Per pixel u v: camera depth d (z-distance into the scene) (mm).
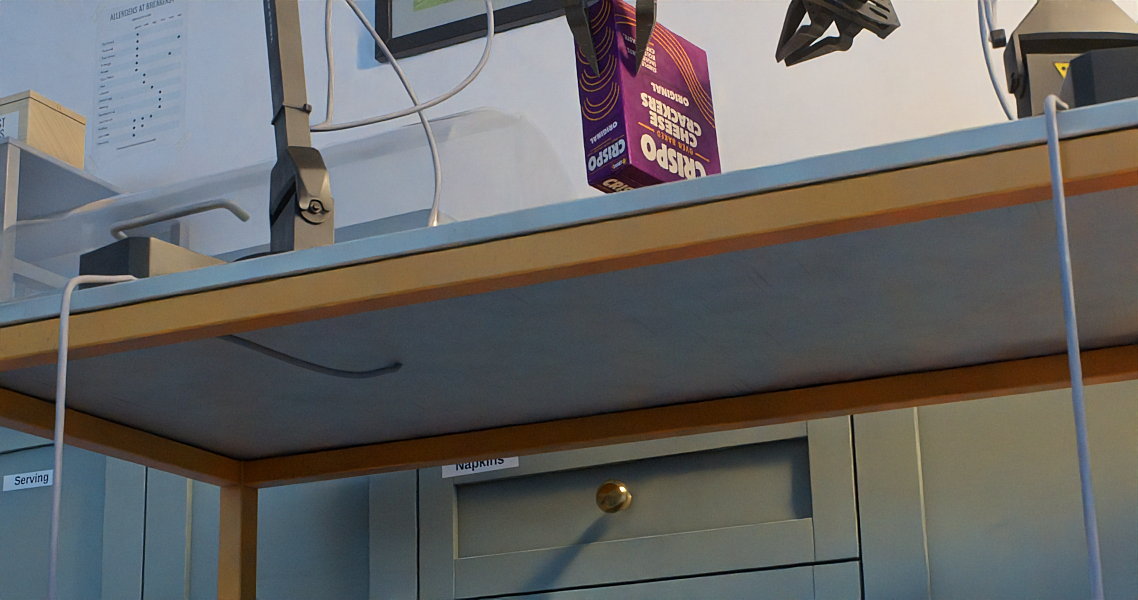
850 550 1390
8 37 2759
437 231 971
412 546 1580
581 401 1359
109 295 1053
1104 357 1254
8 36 2760
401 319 1109
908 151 872
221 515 1522
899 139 2023
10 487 1834
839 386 1327
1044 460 1341
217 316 1020
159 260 1119
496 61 2312
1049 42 1088
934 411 1390
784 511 1431
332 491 1643
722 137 2131
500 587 1530
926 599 1353
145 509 1737
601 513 1508
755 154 2106
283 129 1299
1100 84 886
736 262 1020
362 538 1617
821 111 2077
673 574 1456
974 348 1247
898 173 873
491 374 1262
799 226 889
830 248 1002
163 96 2576
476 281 958
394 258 985
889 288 1087
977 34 2006
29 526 1811
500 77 2303
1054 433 1342
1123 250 1030
